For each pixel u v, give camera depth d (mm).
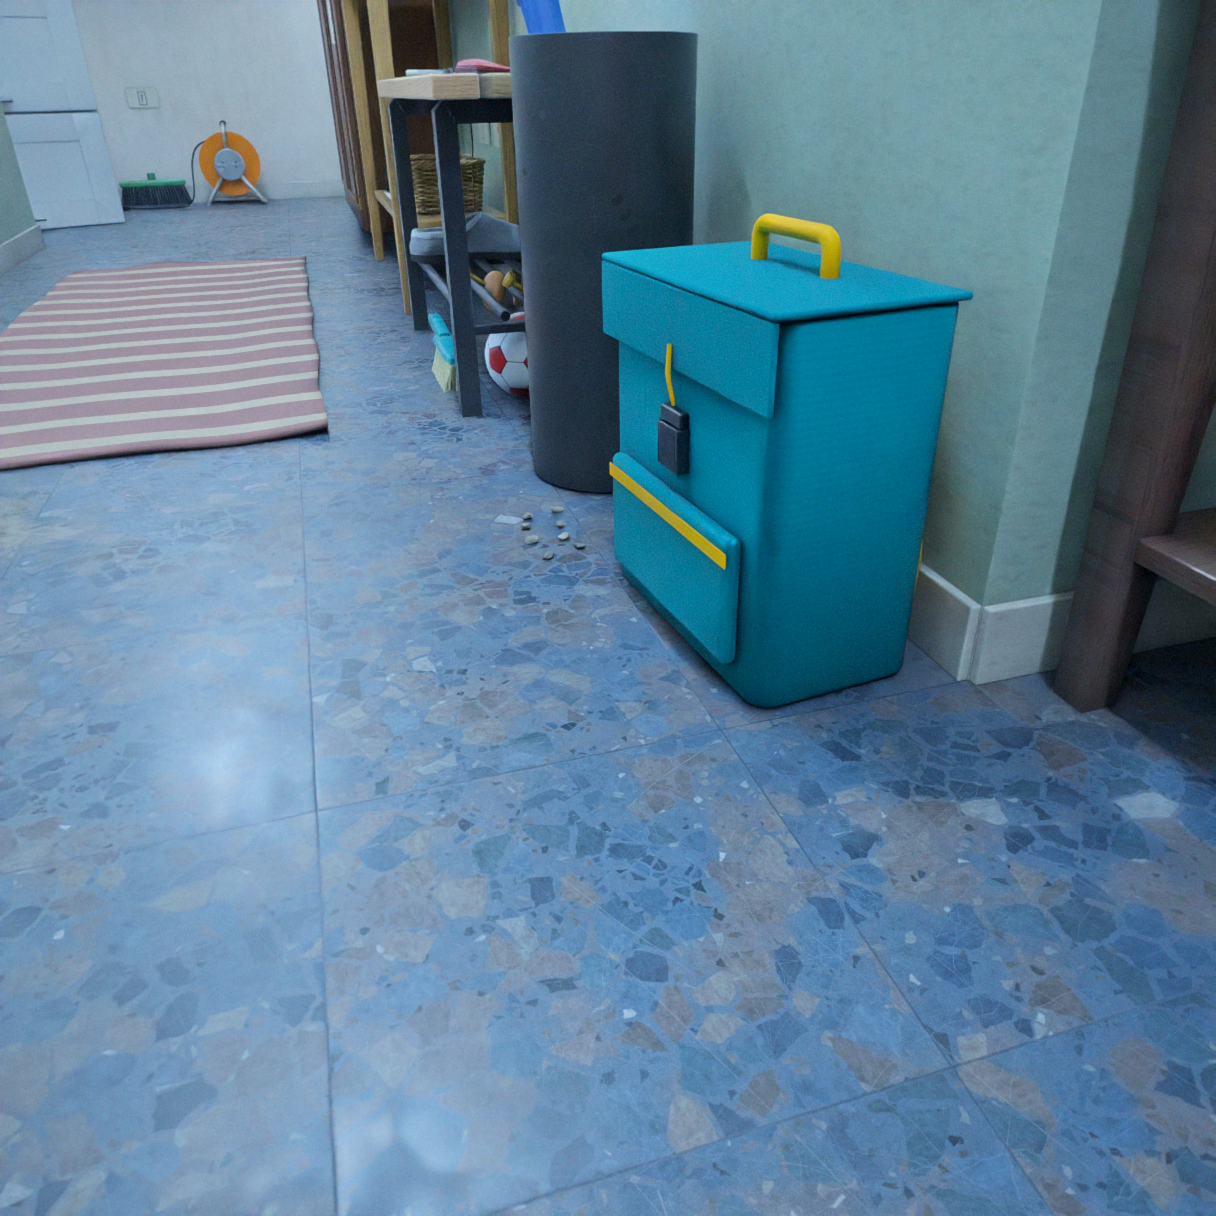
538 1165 436
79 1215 420
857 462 669
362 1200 423
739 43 991
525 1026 500
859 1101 460
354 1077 476
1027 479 701
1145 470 637
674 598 802
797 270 723
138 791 674
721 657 745
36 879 600
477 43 2271
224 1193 427
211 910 575
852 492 679
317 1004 514
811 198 900
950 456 756
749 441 664
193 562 1002
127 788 677
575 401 1099
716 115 1071
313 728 737
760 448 653
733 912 567
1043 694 761
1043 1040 488
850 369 631
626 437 869
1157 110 594
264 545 1037
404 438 1347
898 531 714
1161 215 591
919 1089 465
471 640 851
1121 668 726
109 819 649
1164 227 590
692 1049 487
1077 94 579
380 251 2731
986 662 764
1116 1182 425
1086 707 736
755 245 768
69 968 538
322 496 1159
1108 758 689
